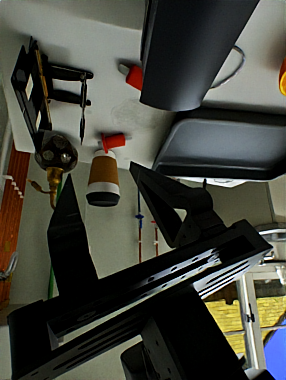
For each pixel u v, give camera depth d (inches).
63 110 12.76
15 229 39.48
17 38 8.66
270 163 19.59
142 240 58.88
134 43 8.90
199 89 6.84
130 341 50.82
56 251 4.19
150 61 6.00
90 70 10.12
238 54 9.42
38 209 52.77
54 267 4.18
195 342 3.91
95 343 3.78
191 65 5.88
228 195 59.69
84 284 4.07
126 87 11.15
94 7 7.63
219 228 5.46
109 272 53.81
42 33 8.47
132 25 8.22
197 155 18.02
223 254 6.12
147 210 61.88
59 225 4.80
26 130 14.61
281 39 8.83
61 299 3.95
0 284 32.24
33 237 50.66
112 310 4.95
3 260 33.22
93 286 4.19
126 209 59.98
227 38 5.30
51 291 47.54
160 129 14.73
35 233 51.04
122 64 9.84
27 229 50.74
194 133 14.94
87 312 4.22
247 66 10.00
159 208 7.02
